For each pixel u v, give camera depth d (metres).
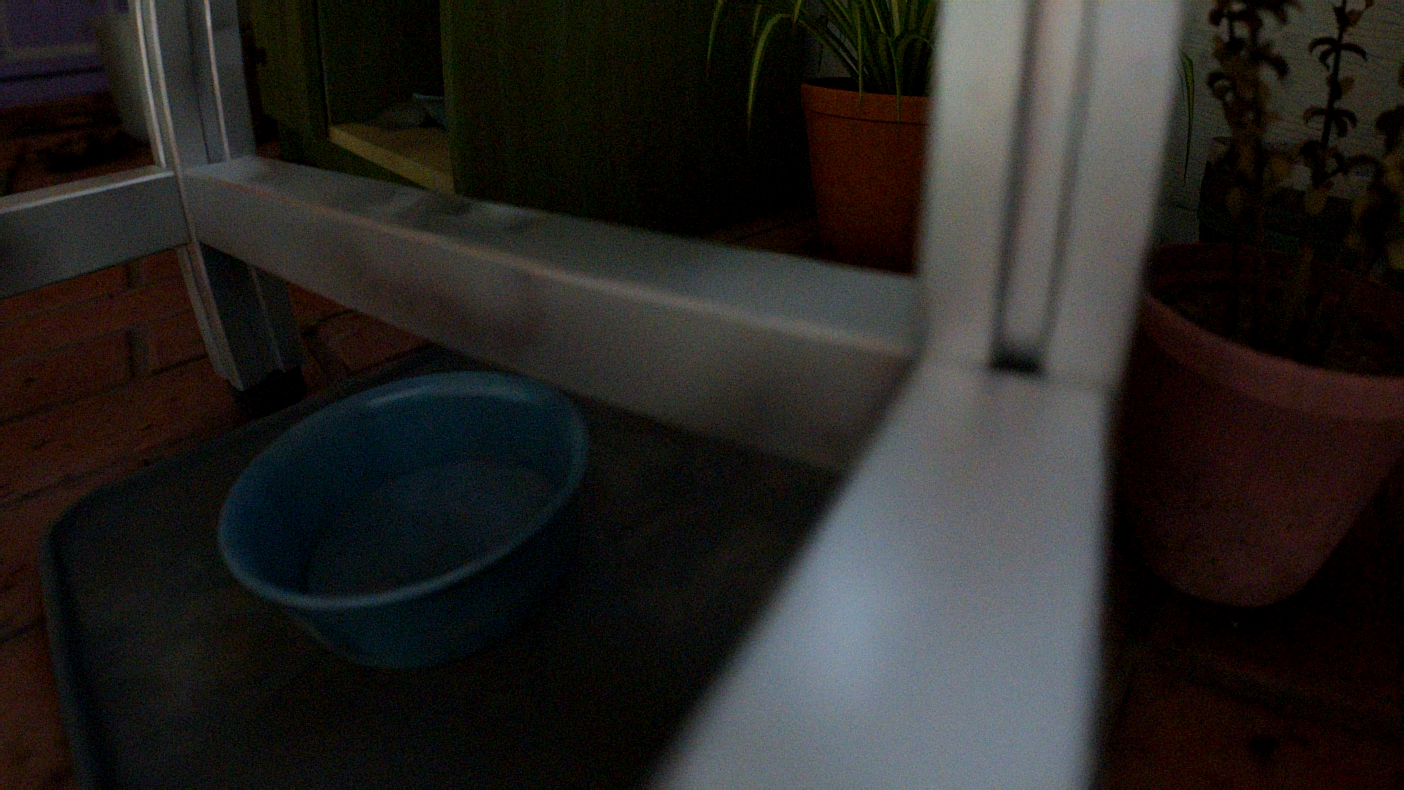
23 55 1.011
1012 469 0.088
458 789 0.116
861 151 0.452
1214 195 0.372
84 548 0.131
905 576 0.067
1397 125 0.197
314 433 0.180
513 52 0.378
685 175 0.551
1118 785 0.151
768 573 0.216
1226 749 0.161
